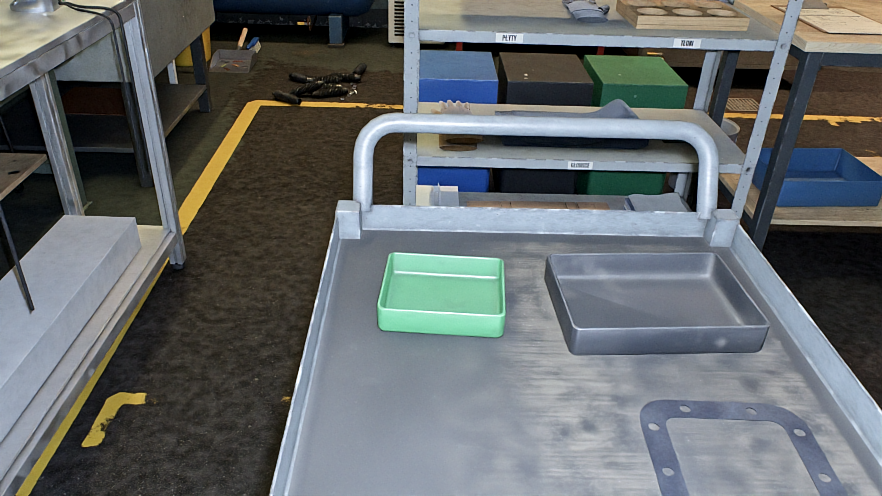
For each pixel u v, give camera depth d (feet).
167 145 10.125
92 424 5.507
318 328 2.347
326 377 2.173
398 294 2.548
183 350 6.297
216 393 5.846
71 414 5.590
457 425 2.019
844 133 11.433
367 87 12.590
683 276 2.707
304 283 7.261
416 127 2.878
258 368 6.126
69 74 8.175
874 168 8.227
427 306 2.491
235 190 8.992
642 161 6.552
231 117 11.135
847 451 1.984
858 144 11.046
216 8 14.490
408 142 6.403
